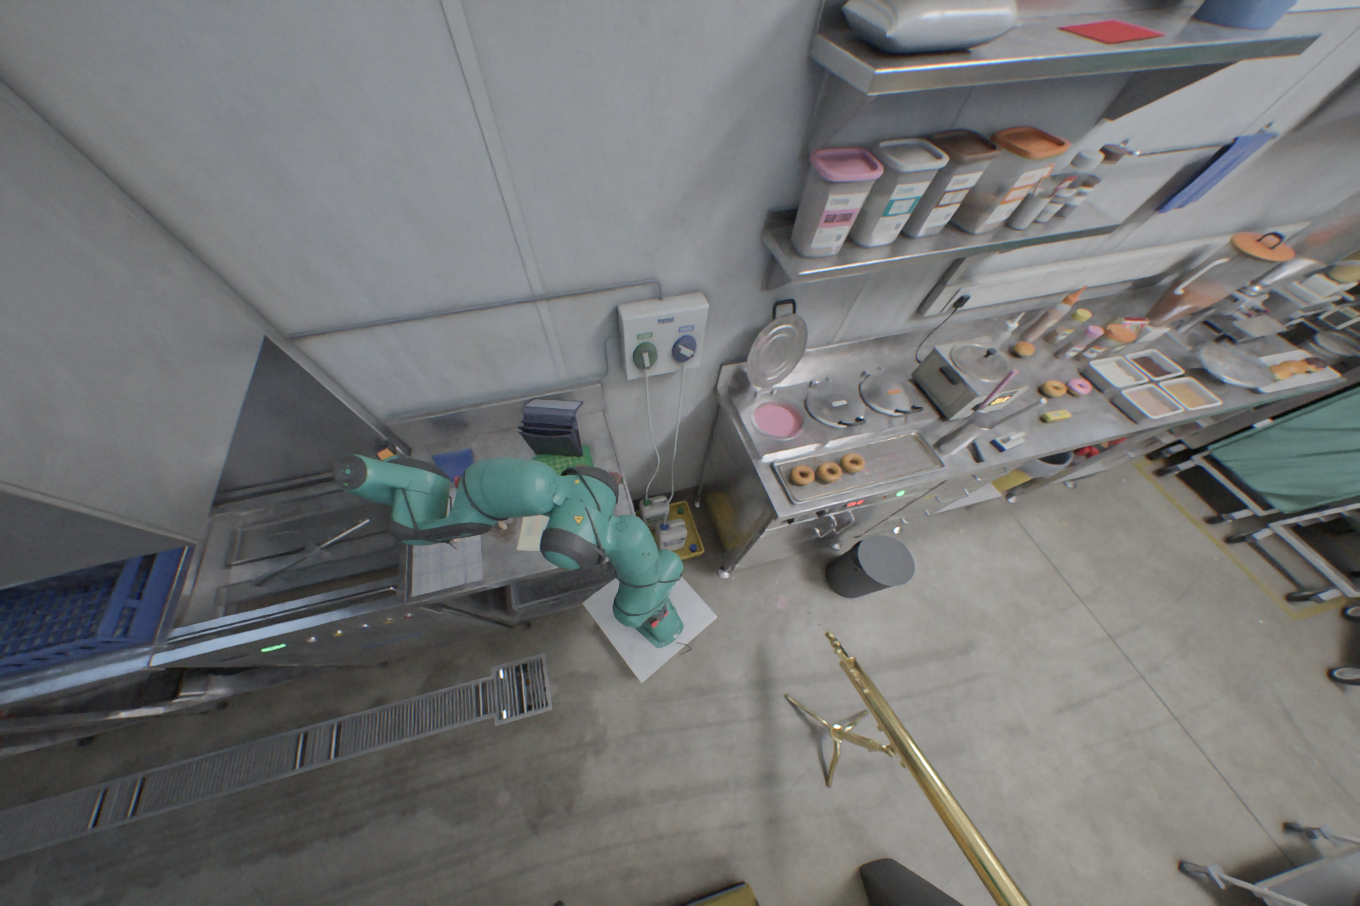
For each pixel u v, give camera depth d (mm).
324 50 490
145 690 1382
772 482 1133
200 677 1459
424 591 973
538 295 861
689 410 1415
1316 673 1743
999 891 840
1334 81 882
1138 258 1230
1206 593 1915
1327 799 1523
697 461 1804
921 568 1968
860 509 1342
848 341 1278
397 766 1559
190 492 530
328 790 1521
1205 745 1607
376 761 1567
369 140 574
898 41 507
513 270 799
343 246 685
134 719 1410
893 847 1446
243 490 1115
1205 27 617
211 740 1600
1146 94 761
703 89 618
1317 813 1502
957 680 1720
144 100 489
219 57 475
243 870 1409
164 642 893
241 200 597
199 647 911
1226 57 604
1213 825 1483
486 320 885
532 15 507
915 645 1789
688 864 1421
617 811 1494
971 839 908
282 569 1053
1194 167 1003
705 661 1752
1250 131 945
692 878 1403
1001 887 840
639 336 963
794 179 779
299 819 1479
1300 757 1589
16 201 426
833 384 1269
